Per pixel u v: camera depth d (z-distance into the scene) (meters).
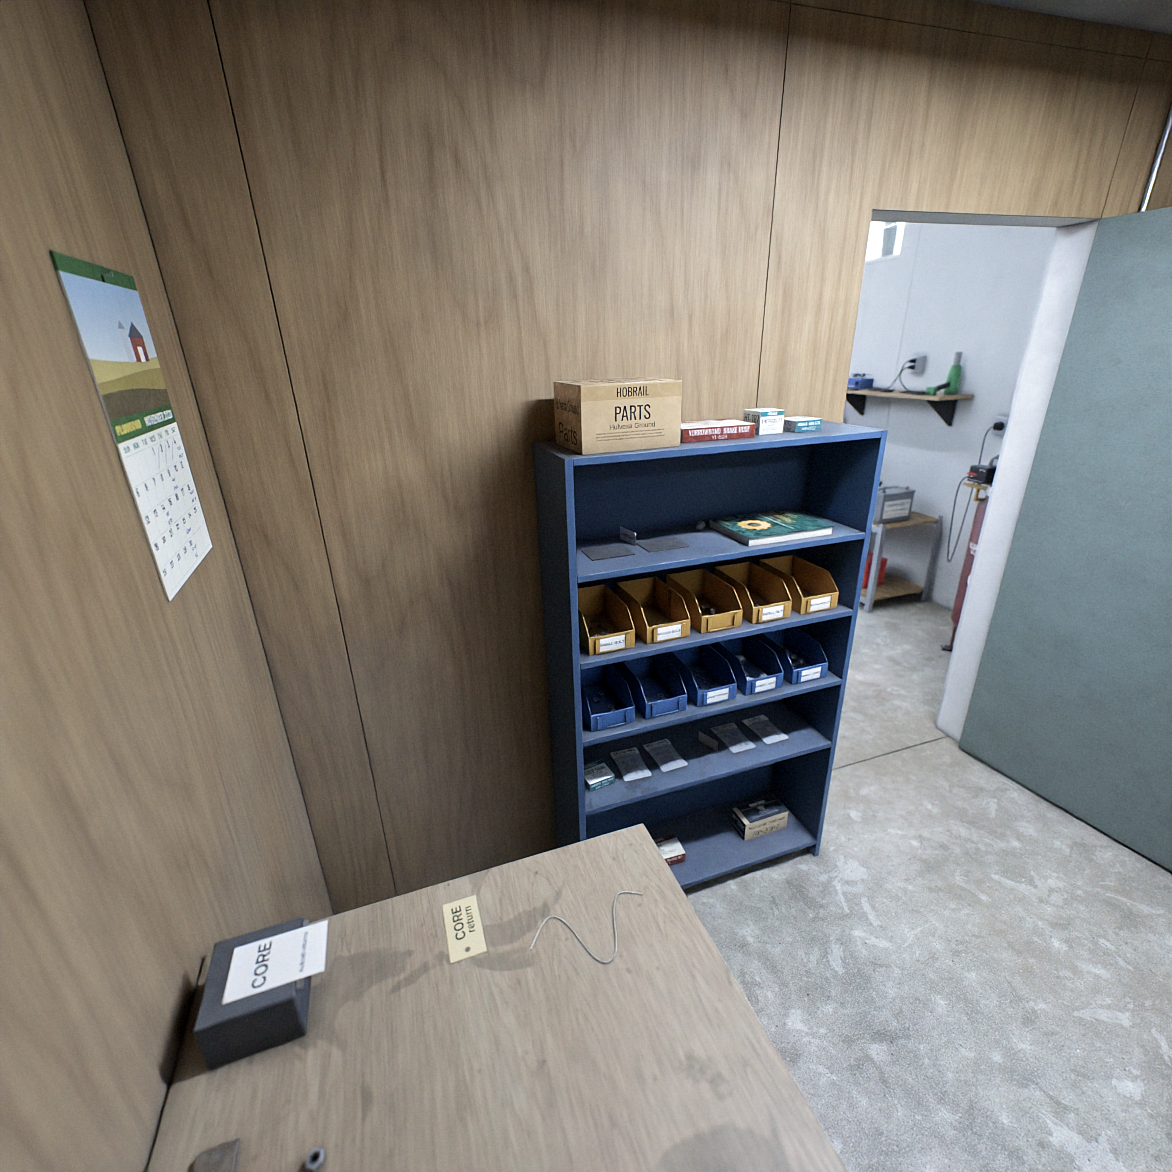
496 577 1.645
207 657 1.082
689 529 1.742
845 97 1.506
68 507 0.698
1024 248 3.267
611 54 1.305
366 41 1.163
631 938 0.873
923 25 1.509
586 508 1.647
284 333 1.282
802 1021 1.630
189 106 1.112
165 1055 0.726
